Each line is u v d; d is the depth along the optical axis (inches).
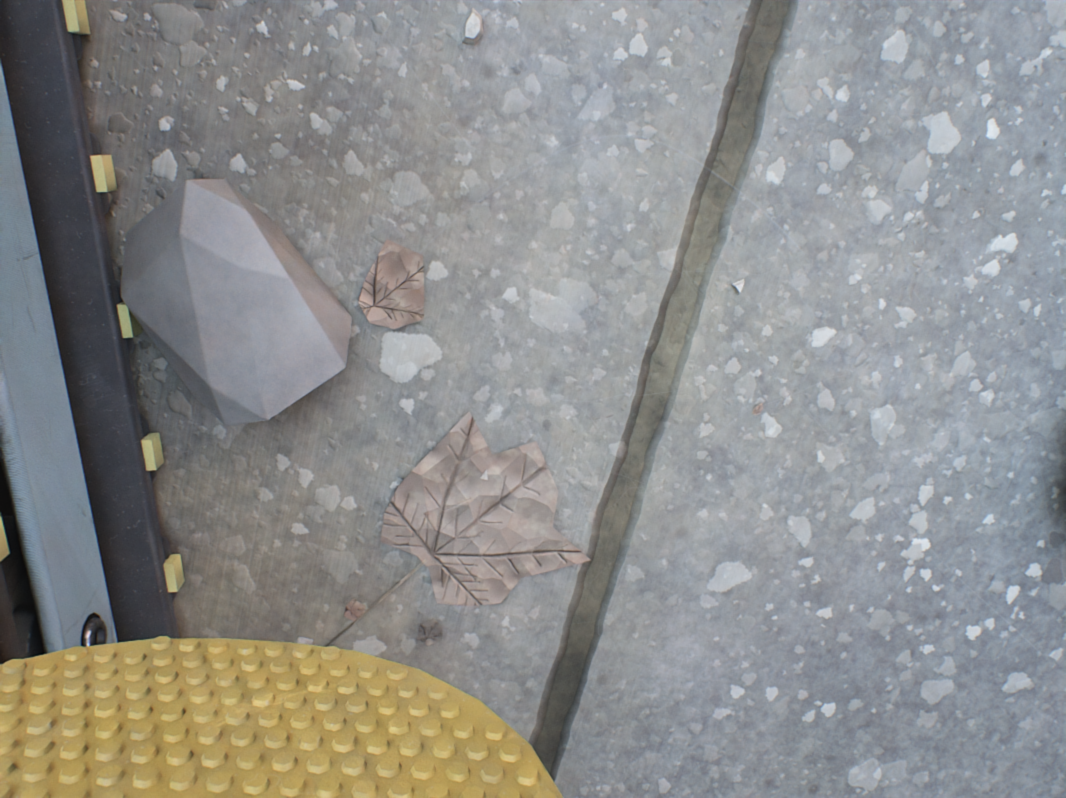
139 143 10.01
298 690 4.66
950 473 11.85
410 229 10.47
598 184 10.47
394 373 10.96
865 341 11.24
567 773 12.83
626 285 10.83
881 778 13.22
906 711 12.90
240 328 9.51
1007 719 13.06
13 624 7.52
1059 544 12.27
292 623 11.85
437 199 10.40
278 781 3.94
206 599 11.67
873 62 10.27
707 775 13.00
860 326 11.18
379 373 10.95
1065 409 11.69
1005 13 10.21
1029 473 11.92
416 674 4.90
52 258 9.67
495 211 10.48
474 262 10.63
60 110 9.25
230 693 4.54
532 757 4.25
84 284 9.77
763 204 10.66
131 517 10.58
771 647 12.44
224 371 9.65
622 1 9.91
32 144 9.33
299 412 11.03
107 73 9.78
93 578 9.46
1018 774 13.36
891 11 10.12
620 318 10.95
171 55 9.77
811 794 13.22
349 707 4.51
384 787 3.96
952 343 11.32
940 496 11.94
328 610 11.83
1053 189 10.84
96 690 4.49
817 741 12.95
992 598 12.45
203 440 11.05
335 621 11.89
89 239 9.64
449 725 4.45
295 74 9.91
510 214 10.50
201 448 11.08
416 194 10.36
